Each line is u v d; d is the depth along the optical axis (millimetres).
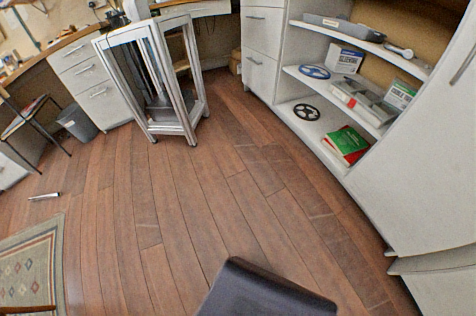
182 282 482
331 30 404
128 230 596
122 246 550
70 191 708
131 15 387
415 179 310
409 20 342
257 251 554
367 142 695
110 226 601
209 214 650
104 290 425
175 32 1010
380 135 413
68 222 590
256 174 765
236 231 605
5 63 376
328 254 523
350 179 569
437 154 235
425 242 290
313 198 675
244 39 860
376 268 455
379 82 638
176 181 752
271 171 772
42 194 683
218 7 737
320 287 451
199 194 708
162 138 941
